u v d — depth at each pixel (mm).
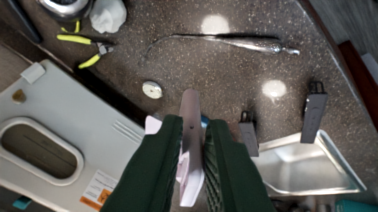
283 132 404
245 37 259
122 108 558
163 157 64
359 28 863
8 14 395
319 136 363
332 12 858
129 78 438
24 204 271
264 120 395
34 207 342
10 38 417
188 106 146
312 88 291
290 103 334
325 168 589
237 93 362
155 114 525
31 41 447
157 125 128
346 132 335
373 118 604
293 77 290
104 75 462
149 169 56
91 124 392
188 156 105
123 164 405
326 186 554
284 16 223
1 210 294
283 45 255
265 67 296
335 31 921
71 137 356
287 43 250
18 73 420
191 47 315
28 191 277
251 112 361
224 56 307
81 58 438
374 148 340
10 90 310
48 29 391
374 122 594
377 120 589
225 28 268
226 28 267
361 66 768
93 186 348
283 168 723
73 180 325
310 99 253
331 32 934
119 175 390
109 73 448
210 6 248
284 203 776
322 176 583
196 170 94
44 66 365
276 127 399
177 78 385
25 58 427
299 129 378
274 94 332
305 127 299
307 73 274
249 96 357
